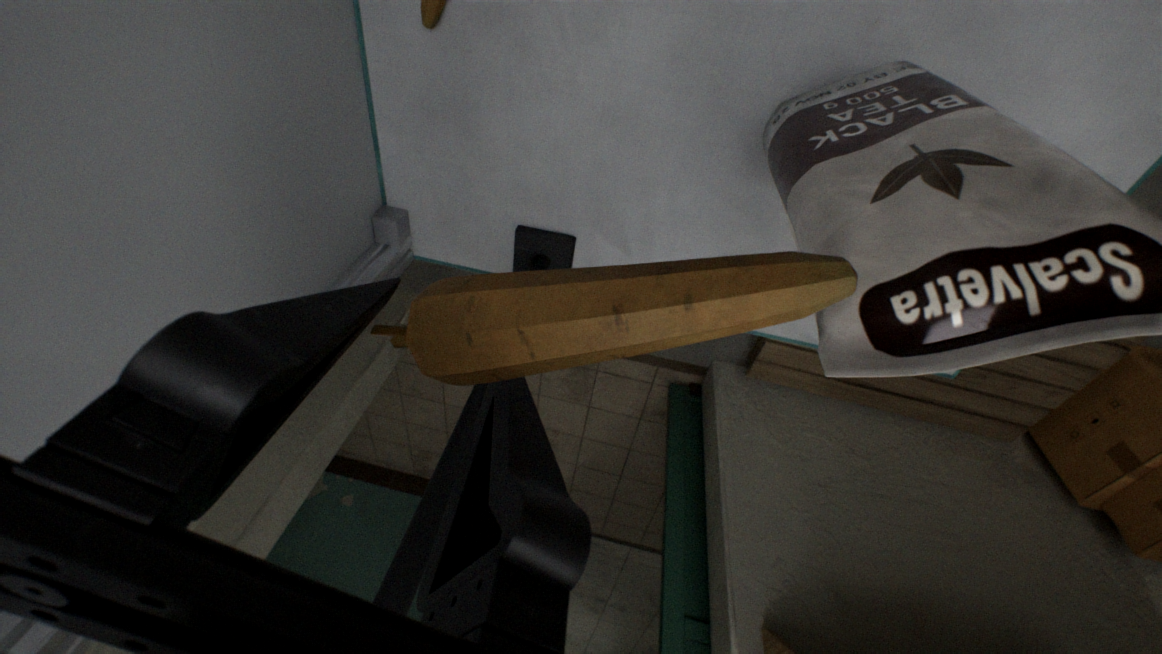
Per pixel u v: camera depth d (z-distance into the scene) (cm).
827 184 23.6
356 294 13.2
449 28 36.4
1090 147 32.4
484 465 14.3
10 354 20.0
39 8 18.5
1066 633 98.9
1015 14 29.1
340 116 38.2
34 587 7.1
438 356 13.2
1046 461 133.9
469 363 13.1
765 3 31.4
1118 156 32.4
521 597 9.7
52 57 19.2
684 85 35.4
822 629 94.6
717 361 151.4
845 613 97.3
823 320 19.5
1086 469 119.3
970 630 97.3
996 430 133.9
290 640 7.3
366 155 43.1
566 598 10.3
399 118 41.8
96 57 20.7
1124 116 31.0
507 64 37.1
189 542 7.6
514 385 14.7
